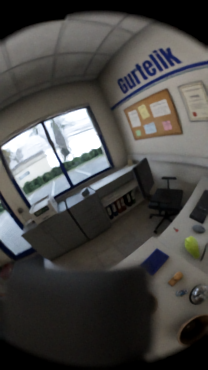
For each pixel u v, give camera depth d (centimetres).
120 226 178.5
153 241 43.1
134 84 90.4
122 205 193.6
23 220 154.9
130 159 193.4
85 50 44.6
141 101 104.1
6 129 104.0
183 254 39.2
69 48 34.3
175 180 133.6
